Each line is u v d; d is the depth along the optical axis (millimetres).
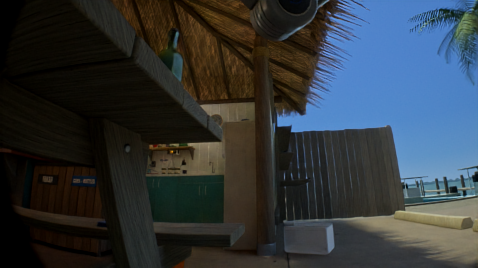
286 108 5460
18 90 285
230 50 4507
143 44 273
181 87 385
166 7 4107
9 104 269
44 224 735
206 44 4563
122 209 467
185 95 409
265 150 2391
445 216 2703
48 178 2066
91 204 1957
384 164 4533
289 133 2921
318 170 4609
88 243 1846
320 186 4509
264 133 2447
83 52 231
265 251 2075
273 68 4417
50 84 293
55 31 194
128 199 491
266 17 347
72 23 188
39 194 2023
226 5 3471
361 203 4340
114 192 448
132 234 491
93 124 433
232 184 2564
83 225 749
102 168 442
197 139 625
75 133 400
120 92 330
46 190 2031
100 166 442
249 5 372
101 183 446
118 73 278
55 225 732
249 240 2365
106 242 1936
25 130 297
